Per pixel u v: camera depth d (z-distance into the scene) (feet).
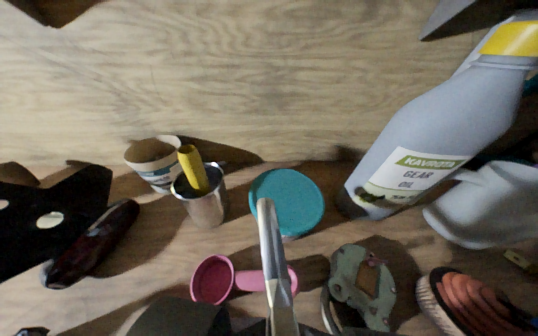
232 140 0.936
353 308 0.506
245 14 0.543
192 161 0.493
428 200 0.876
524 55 0.301
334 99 0.787
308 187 0.664
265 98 0.762
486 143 0.410
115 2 0.505
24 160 0.952
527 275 0.599
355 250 0.591
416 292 0.536
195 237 0.679
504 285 0.572
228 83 0.702
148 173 0.711
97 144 0.899
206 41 0.590
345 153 1.074
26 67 0.615
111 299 0.513
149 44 0.587
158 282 0.552
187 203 0.548
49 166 1.015
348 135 0.961
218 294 0.523
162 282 0.552
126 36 0.566
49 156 0.941
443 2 0.537
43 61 0.605
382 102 0.815
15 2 0.456
